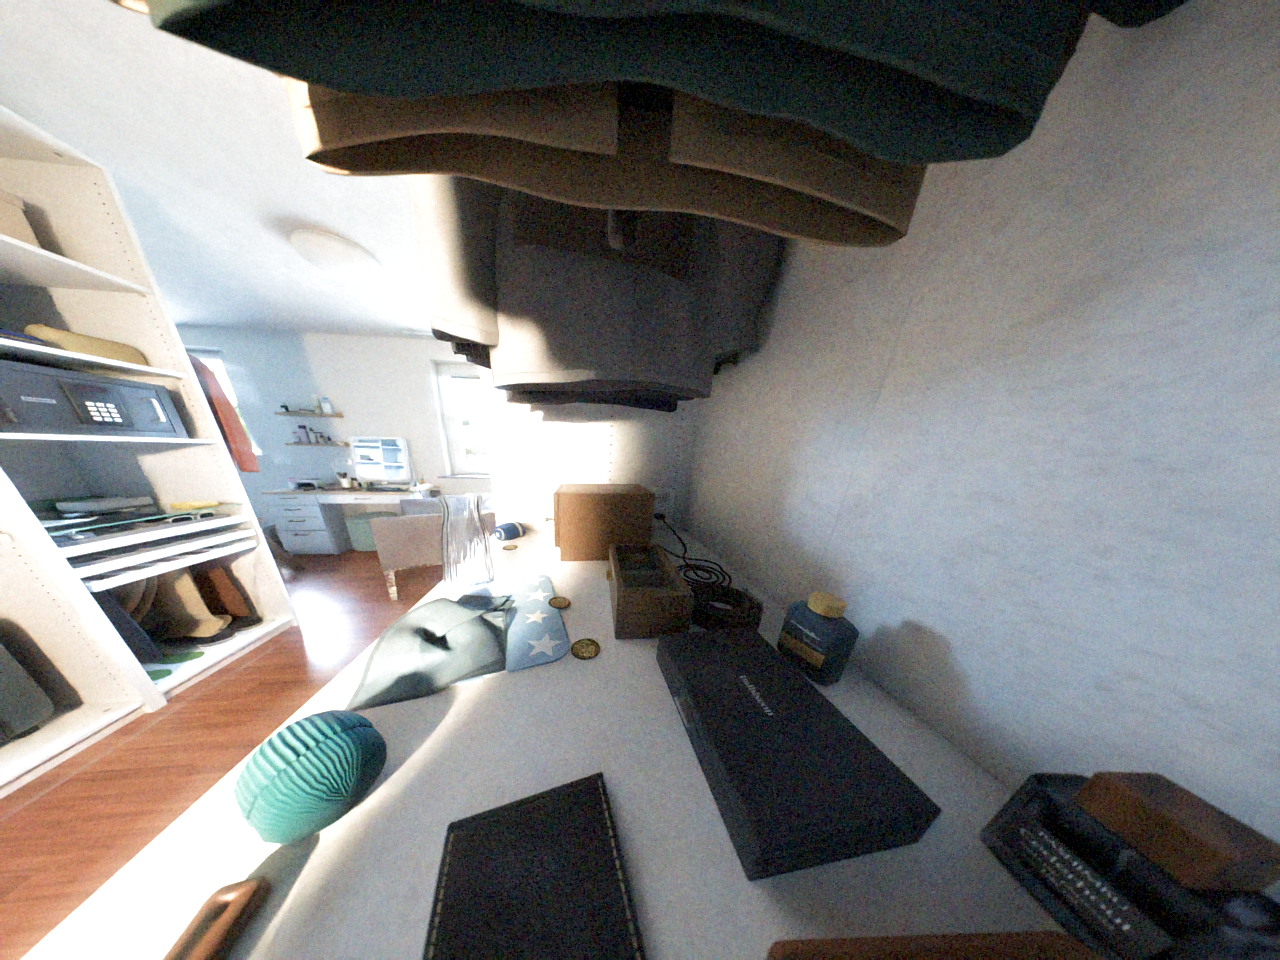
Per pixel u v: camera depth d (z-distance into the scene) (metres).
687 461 0.778
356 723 0.197
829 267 0.346
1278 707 0.121
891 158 0.136
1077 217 0.171
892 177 0.167
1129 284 0.155
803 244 0.388
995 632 0.204
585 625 0.368
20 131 0.754
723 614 0.355
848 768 0.175
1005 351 0.200
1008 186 0.199
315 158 0.146
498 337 0.419
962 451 0.222
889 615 0.275
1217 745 0.132
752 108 0.126
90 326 0.972
